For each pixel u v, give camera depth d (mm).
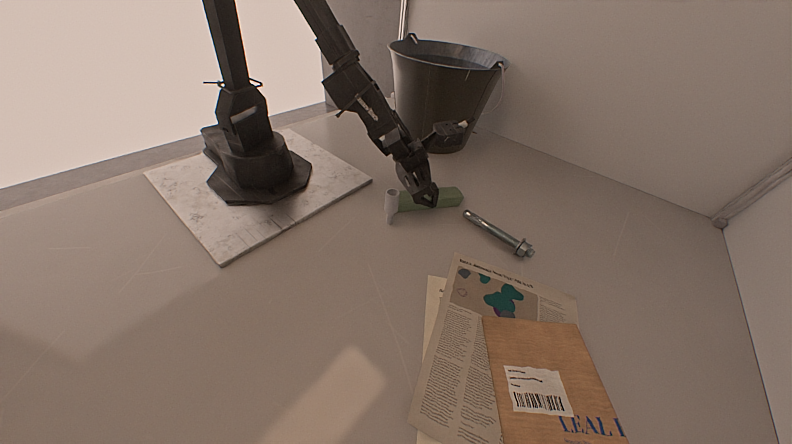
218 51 385
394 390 307
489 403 306
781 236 459
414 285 415
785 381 333
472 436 281
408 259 453
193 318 344
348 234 482
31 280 359
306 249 447
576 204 626
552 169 743
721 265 520
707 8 494
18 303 335
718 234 595
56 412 262
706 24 504
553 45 671
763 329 395
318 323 356
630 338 385
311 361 321
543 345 359
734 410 326
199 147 2217
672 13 524
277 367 312
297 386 300
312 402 291
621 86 627
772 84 490
